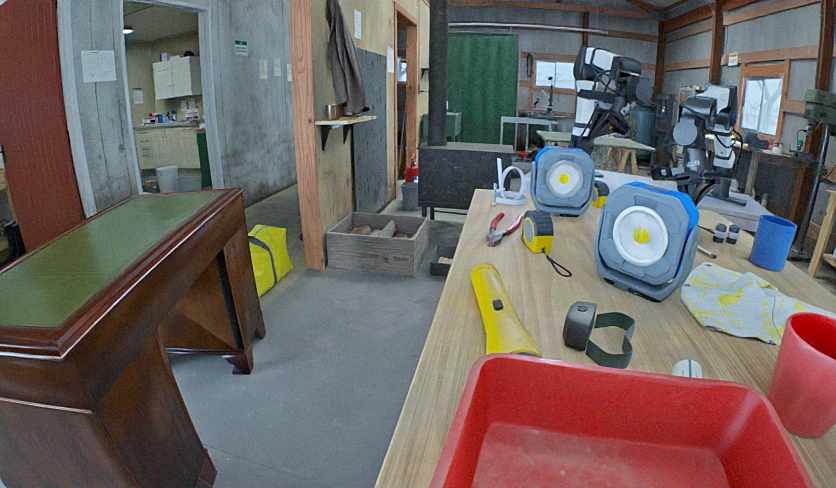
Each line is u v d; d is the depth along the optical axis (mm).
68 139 2001
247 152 3919
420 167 3062
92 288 730
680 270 470
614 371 283
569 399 297
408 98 4856
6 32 1781
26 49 1789
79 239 1023
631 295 538
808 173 2833
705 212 978
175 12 4129
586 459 276
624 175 1413
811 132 2403
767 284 491
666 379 268
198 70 5574
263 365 1660
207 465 1043
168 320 1465
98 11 1909
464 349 430
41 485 660
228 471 1116
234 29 3359
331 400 1479
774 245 587
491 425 317
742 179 4238
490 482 263
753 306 454
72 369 544
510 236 769
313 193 2414
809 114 2358
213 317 1483
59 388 553
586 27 6823
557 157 844
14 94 1952
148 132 5660
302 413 1403
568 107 7663
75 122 1944
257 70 3862
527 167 5290
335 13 2159
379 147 3509
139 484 678
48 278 762
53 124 1943
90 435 602
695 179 778
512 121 5107
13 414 568
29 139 2055
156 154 5775
